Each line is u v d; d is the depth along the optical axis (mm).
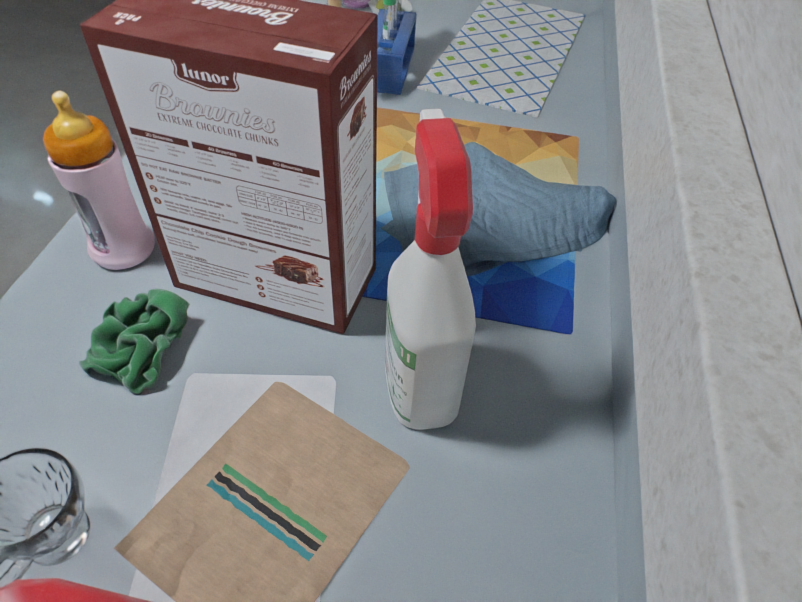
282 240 546
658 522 312
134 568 467
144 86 467
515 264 696
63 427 544
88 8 3083
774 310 313
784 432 266
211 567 467
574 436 554
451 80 957
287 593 457
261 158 483
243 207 531
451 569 474
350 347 612
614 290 653
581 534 495
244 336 617
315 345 613
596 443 550
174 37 437
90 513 494
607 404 578
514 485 521
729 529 239
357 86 469
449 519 500
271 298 615
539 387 588
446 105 915
